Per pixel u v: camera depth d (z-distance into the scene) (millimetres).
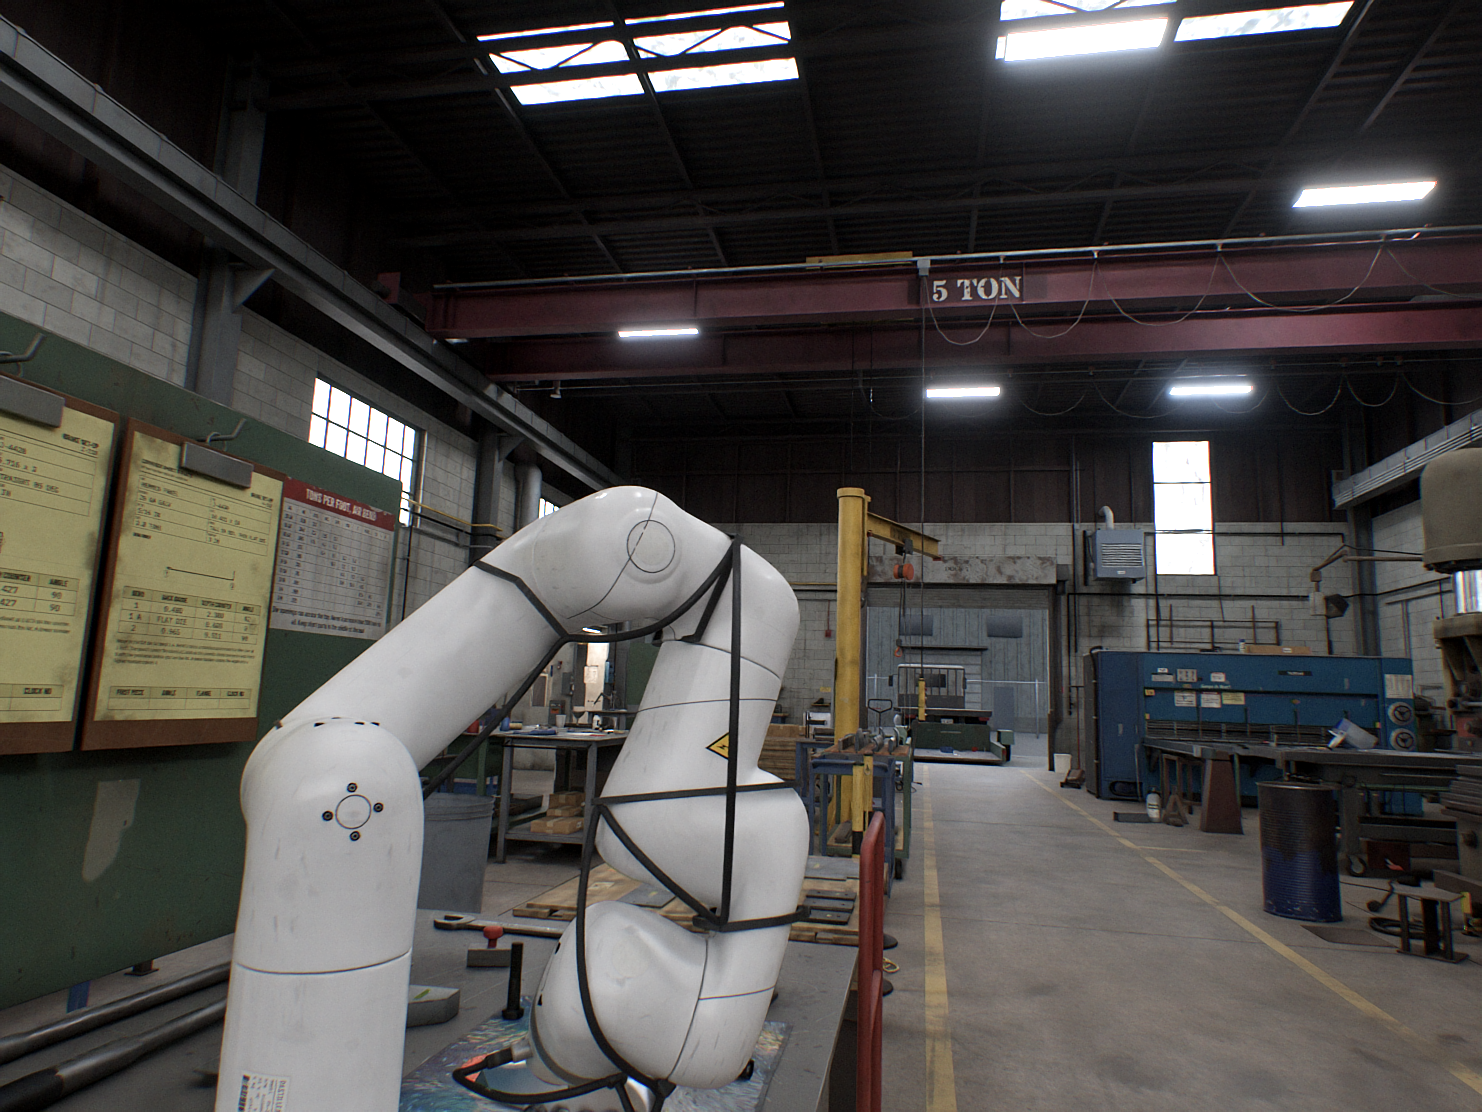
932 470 19542
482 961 1048
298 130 10266
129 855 933
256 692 1072
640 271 13612
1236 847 8537
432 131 10371
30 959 829
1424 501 5828
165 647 943
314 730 448
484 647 595
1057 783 15037
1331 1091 3041
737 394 18905
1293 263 9657
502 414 13745
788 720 19263
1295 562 17853
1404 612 16203
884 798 8895
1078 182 10237
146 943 954
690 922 2562
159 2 8478
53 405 813
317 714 527
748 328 15579
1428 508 5782
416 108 9968
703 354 12510
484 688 598
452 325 11438
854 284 10560
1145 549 18400
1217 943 4946
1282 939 5086
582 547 512
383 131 10336
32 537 802
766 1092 741
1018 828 9317
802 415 20151
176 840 991
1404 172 9535
